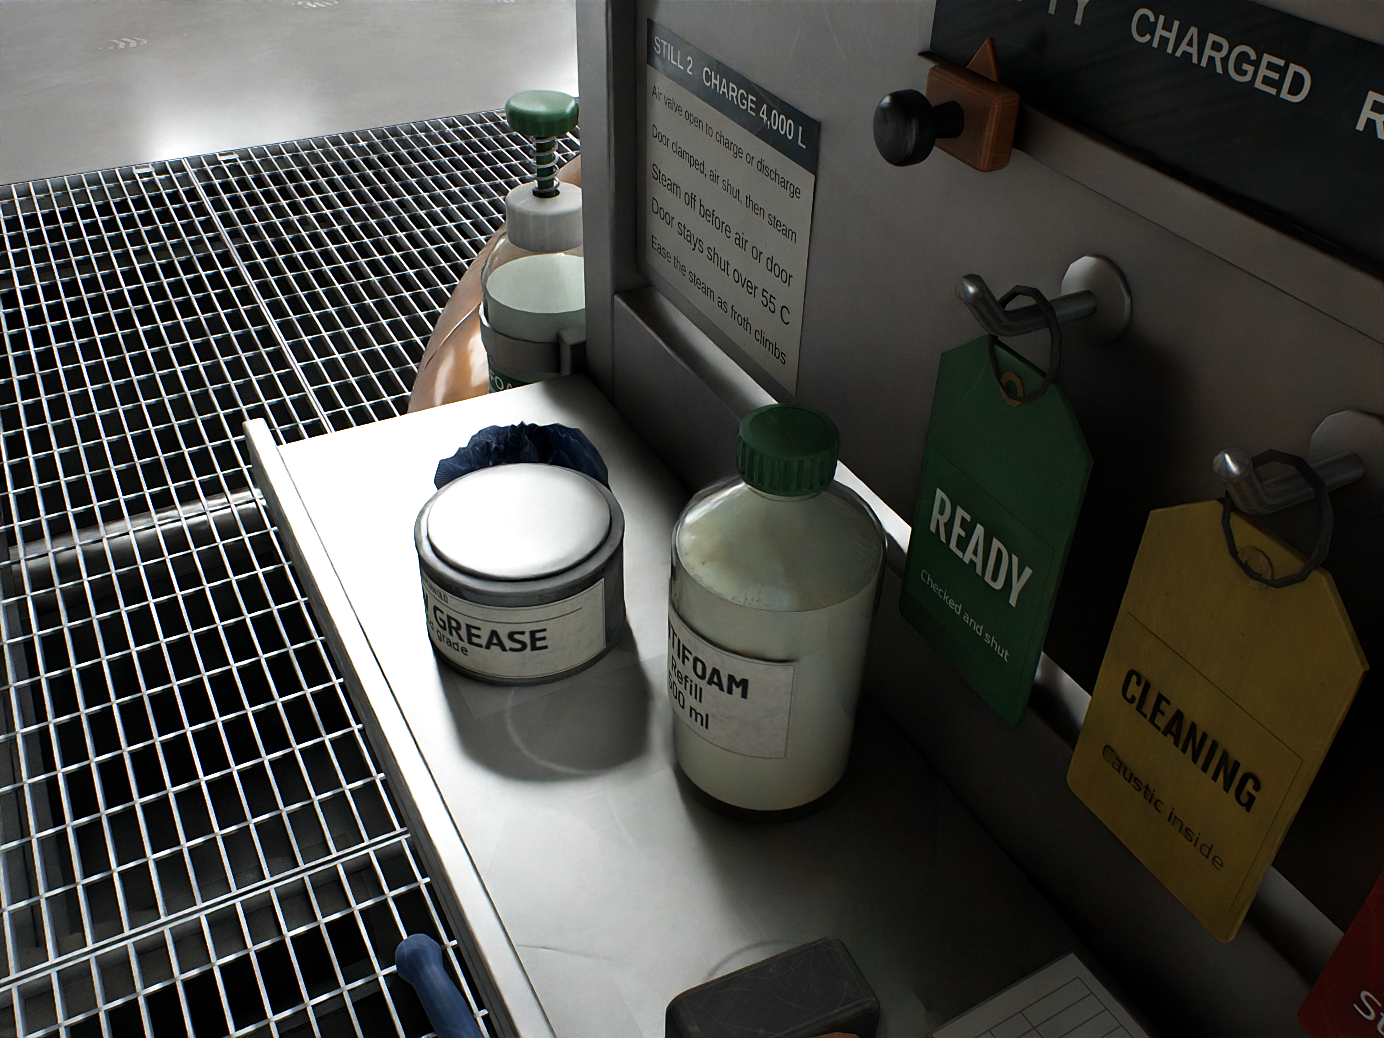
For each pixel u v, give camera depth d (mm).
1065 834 443
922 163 434
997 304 353
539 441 648
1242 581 321
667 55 578
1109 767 390
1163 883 382
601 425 704
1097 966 440
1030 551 396
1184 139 332
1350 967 325
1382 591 316
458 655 540
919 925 452
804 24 474
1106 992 423
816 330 528
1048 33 364
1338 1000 332
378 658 553
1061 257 386
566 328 757
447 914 459
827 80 471
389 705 504
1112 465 391
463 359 1718
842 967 370
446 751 511
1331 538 326
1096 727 391
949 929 451
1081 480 365
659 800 494
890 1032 419
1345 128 290
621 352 693
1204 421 353
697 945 443
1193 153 330
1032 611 403
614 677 547
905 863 473
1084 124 362
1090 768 399
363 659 524
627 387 699
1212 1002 397
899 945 445
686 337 645
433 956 828
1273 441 334
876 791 500
